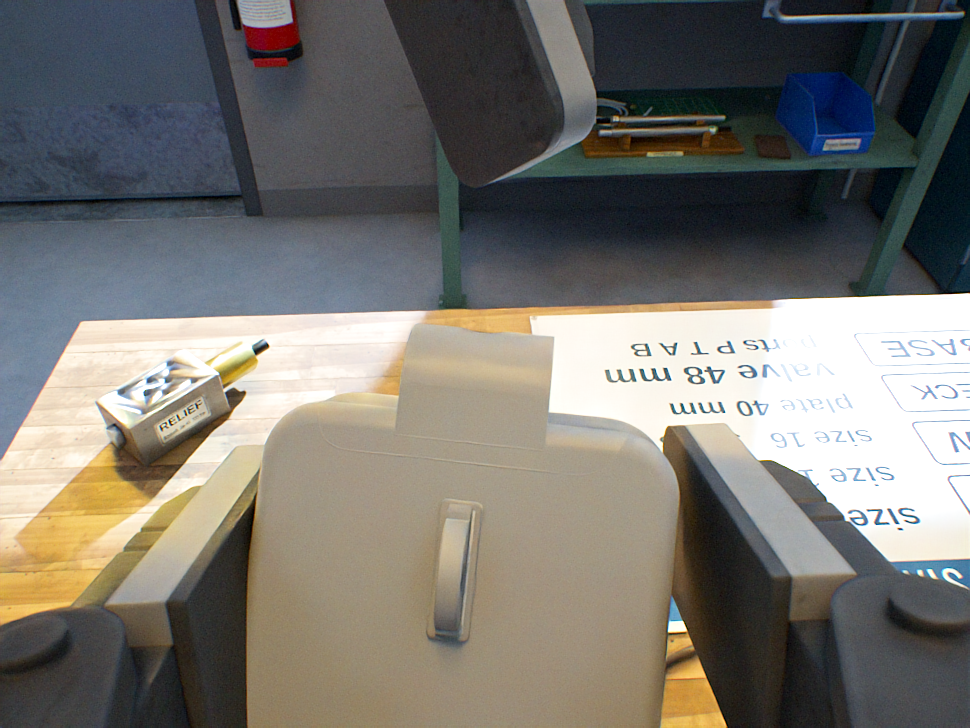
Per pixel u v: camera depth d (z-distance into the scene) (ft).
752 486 0.243
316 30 6.938
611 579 0.235
